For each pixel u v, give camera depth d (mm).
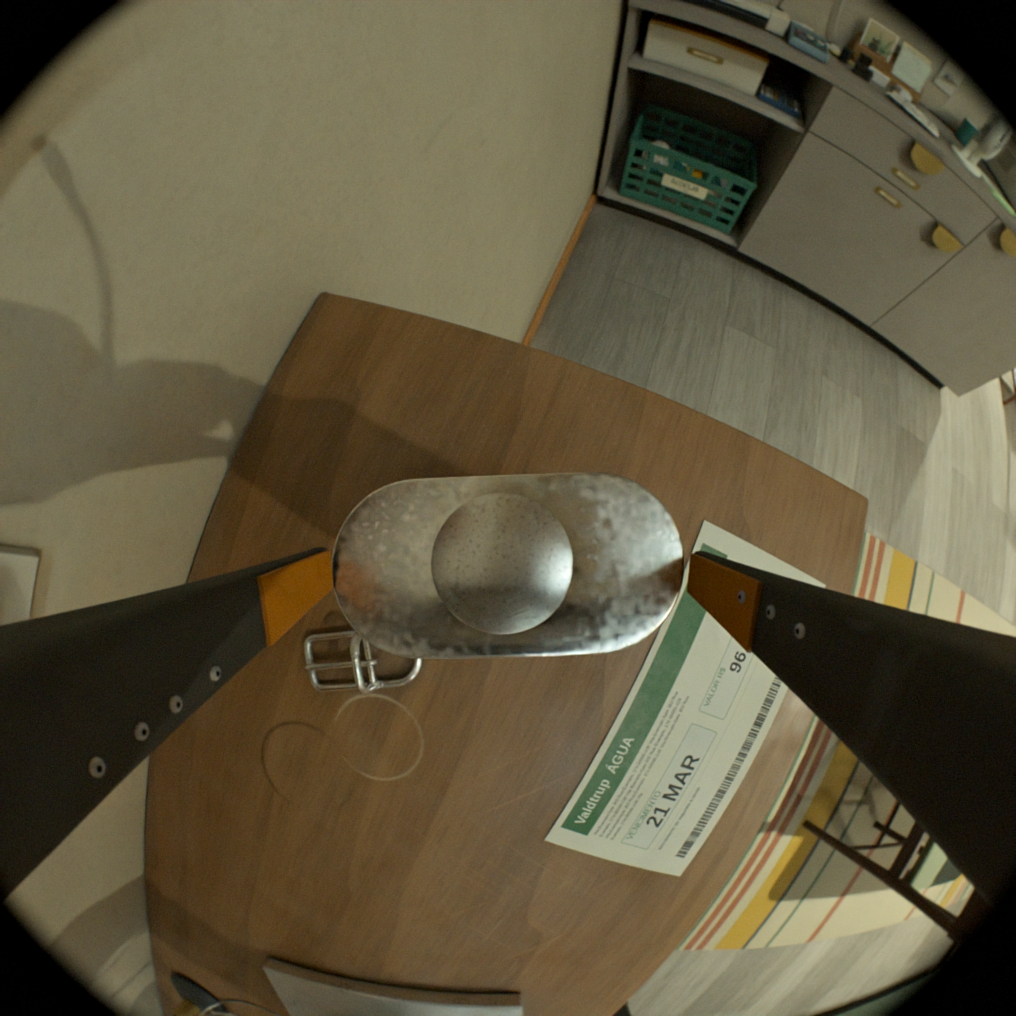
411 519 105
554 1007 166
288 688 216
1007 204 313
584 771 203
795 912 771
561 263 1074
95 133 62
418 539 104
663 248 1156
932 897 653
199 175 124
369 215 266
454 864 195
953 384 932
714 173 855
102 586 159
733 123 915
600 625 99
